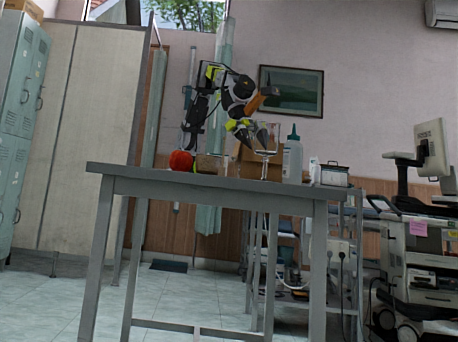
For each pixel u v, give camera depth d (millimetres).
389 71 5478
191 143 1822
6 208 3624
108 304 3147
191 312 3190
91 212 3872
